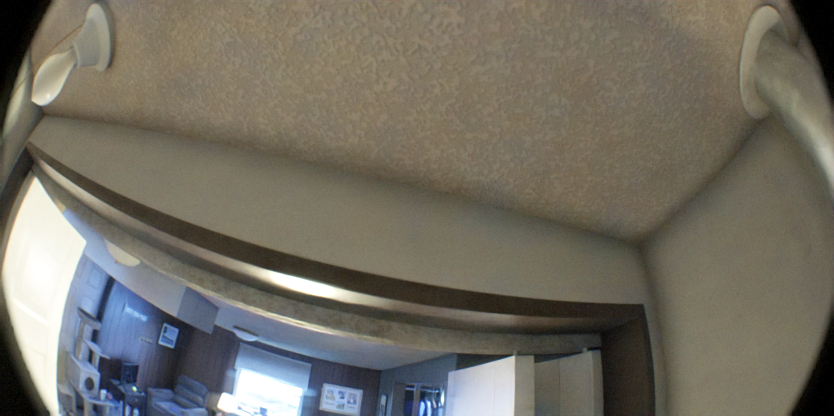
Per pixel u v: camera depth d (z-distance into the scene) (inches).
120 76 5.93
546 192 10.95
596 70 6.34
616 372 10.12
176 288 37.97
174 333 105.88
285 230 8.59
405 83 7.70
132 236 8.37
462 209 11.32
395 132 9.26
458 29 6.17
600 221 12.19
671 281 10.33
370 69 7.36
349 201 10.06
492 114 8.30
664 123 7.05
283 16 5.80
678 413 5.92
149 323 82.77
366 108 8.52
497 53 6.60
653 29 4.58
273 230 8.45
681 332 8.44
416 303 8.32
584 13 5.03
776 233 3.70
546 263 10.75
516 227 11.54
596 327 11.17
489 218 11.42
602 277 11.14
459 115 8.48
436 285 8.92
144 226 6.83
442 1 5.55
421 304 8.34
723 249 7.17
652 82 6.00
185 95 7.70
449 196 11.57
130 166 7.54
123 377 44.30
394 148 9.86
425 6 5.70
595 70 6.35
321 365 140.24
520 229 11.53
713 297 7.10
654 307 10.87
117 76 5.85
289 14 5.77
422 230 10.14
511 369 10.65
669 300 10.07
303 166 10.47
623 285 11.22
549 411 11.83
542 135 8.68
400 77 7.54
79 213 6.77
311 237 8.73
